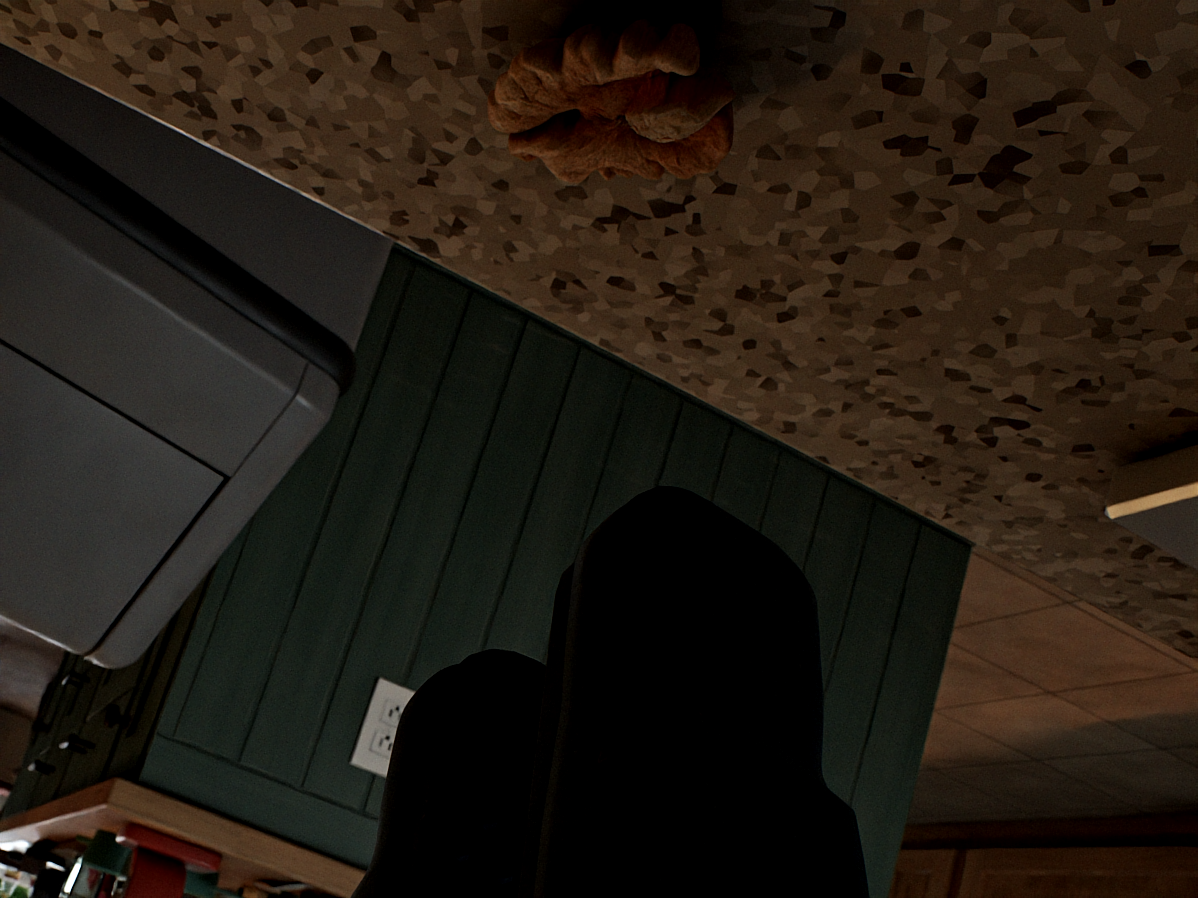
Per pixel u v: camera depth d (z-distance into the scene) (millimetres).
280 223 884
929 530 1843
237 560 1545
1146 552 242
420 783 105
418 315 1642
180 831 1458
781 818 79
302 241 895
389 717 1570
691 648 85
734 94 158
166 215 833
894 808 1778
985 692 2603
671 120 162
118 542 941
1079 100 153
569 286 225
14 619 972
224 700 1520
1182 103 148
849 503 1807
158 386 871
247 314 868
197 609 1568
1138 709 2431
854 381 222
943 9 147
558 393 1689
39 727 3178
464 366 1654
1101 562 251
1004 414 217
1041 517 243
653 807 74
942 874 3356
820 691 91
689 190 191
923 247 186
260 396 890
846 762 1762
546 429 1679
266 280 879
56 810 1905
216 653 1523
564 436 1686
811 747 87
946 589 1841
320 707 1553
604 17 166
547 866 78
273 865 1485
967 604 2267
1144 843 2938
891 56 156
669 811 74
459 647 1613
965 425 223
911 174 173
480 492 1643
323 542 1575
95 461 897
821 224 188
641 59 157
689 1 159
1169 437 207
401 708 1576
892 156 171
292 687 1546
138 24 197
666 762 76
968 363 207
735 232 197
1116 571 252
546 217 209
